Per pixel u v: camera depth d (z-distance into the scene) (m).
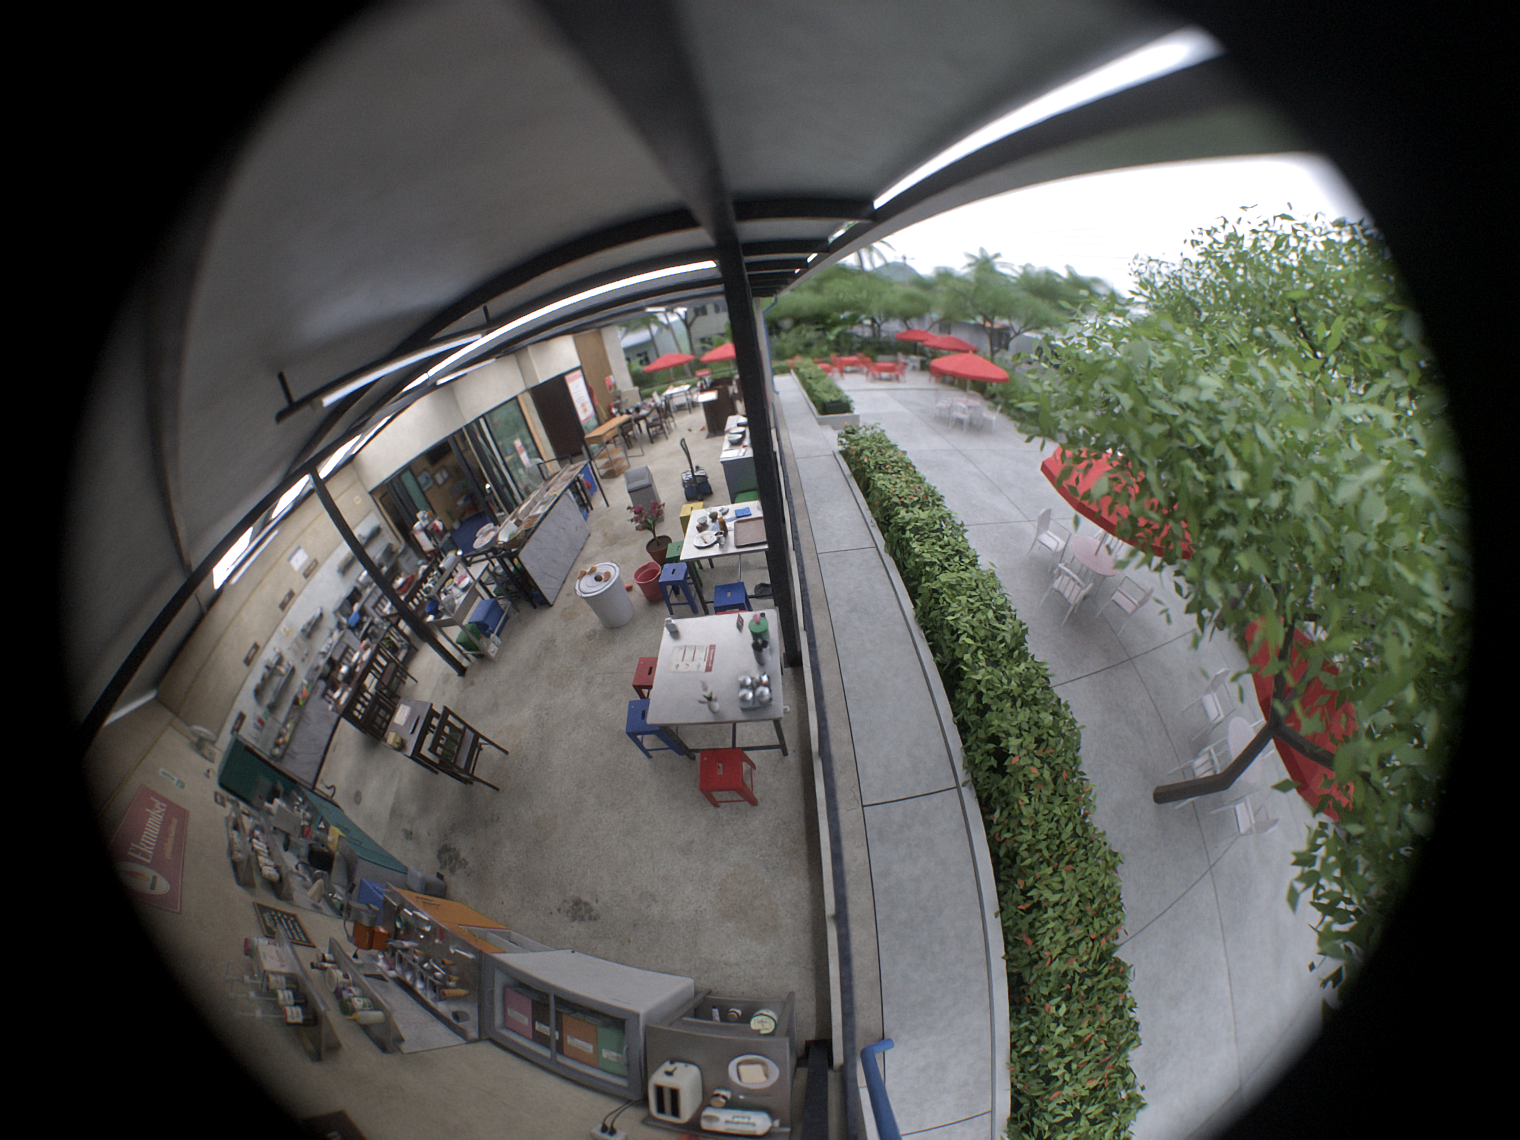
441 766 1.946
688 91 0.098
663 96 0.099
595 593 3.100
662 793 2.243
